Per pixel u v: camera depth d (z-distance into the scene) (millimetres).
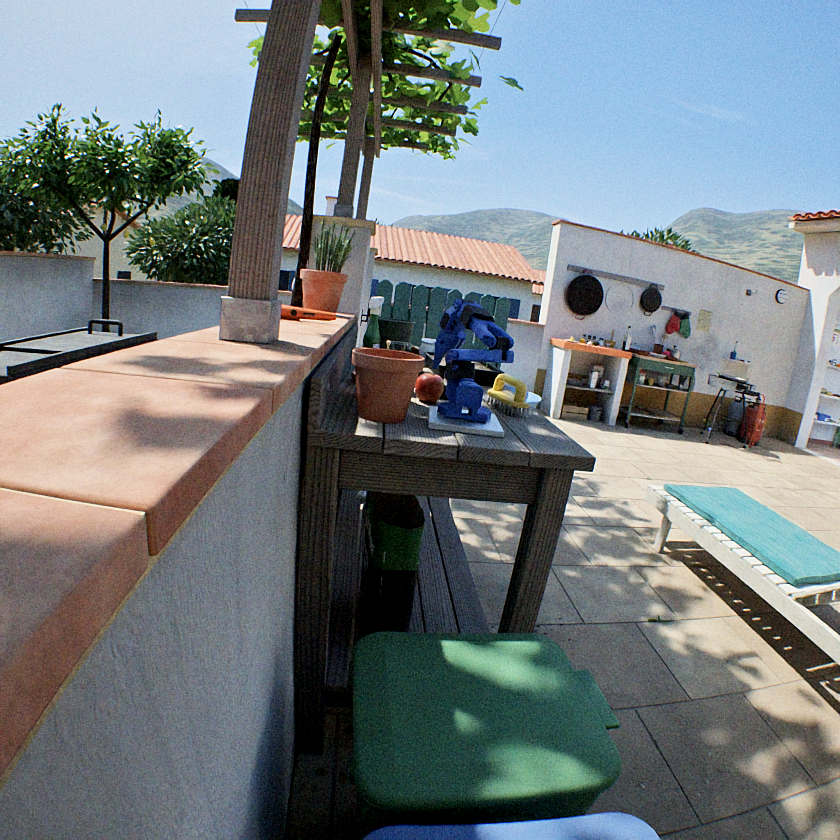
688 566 2289
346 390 1169
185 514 243
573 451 909
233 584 433
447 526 1875
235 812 424
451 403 1034
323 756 1058
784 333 5848
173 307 5059
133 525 182
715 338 5767
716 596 2006
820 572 1565
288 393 548
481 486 920
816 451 5785
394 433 869
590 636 1679
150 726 231
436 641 815
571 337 5186
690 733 1209
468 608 1365
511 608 995
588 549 2377
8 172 3627
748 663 1532
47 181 3502
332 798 946
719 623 1793
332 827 870
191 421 324
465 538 2353
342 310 2026
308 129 3043
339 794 957
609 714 685
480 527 2492
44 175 3411
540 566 961
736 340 5803
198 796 307
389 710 642
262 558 573
